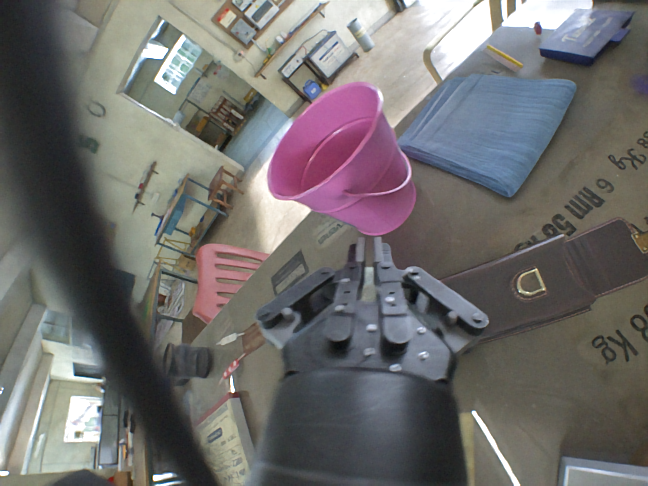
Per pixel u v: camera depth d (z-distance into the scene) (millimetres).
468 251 207
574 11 144
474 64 266
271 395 312
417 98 1467
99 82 1694
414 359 83
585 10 134
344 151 294
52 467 3323
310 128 264
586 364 103
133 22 1461
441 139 256
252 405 330
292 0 1893
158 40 3515
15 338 2332
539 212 165
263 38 2143
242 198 3004
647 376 70
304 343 99
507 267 156
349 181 171
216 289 797
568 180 150
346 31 2353
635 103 106
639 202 100
